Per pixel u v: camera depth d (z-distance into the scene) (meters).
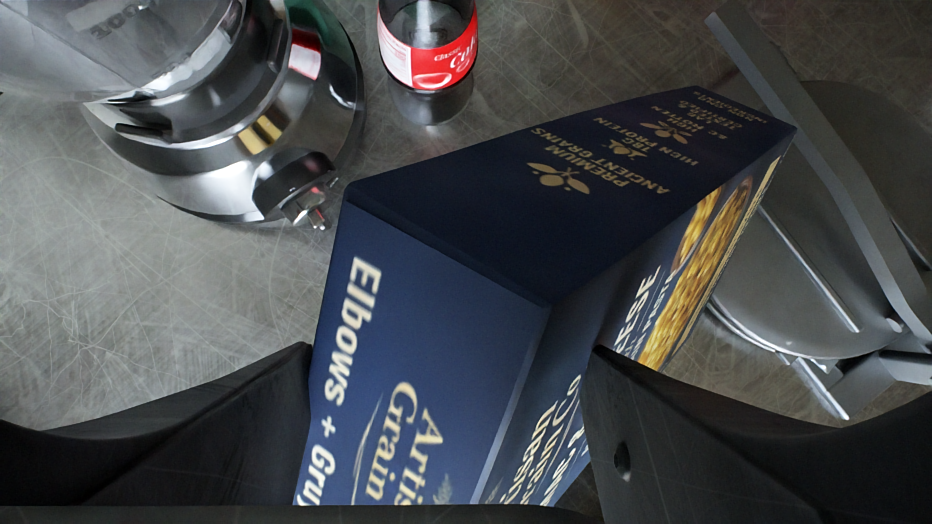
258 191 0.413
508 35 0.508
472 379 0.118
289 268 0.493
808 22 0.517
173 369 0.486
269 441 0.115
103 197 0.490
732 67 0.513
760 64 0.412
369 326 0.127
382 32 0.375
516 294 0.108
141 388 0.484
